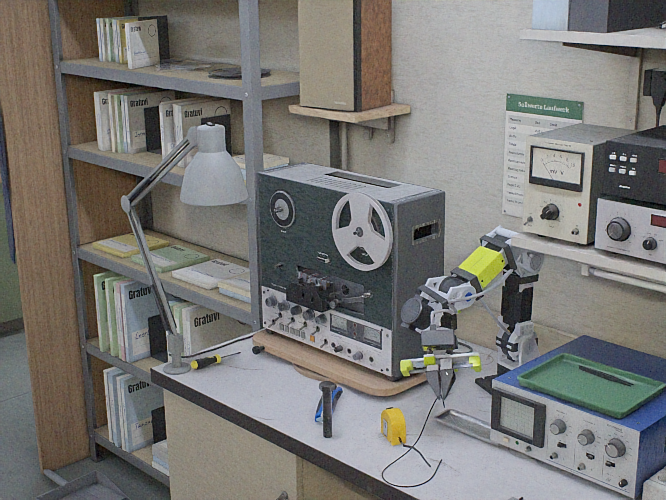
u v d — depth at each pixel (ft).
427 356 6.804
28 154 10.781
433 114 8.429
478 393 7.625
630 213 6.138
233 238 10.819
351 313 7.698
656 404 6.297
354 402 7.503
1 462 12.041
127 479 11.618
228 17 10.080
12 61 10.442
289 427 7.128
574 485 6.319
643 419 6.102
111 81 11.316
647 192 6.021
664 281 6.034
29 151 10.782
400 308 7.374
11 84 10.485
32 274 11.106
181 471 8.328
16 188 10.763
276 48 9.664
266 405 7.473
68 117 10.940
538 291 8.040
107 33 10.454
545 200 6.583
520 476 6.434
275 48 9.674
